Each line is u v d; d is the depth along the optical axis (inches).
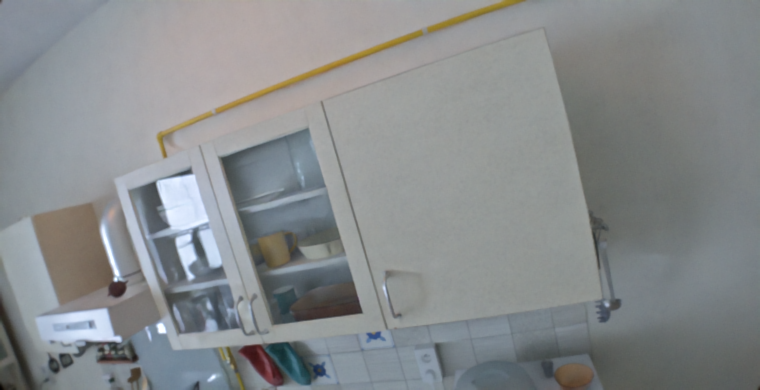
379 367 58.30
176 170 46.60
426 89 36.33
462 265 38.35
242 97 55.83
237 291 47.11
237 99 56.16
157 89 61.61
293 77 52.87
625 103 42.94
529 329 50.65
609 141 44.20
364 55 49.58
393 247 40.13
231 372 67.57
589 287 35.18
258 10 53.98
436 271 39.24
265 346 64.01
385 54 50.01
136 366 75.93
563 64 44.20
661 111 41.88
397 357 57.09
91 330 49.48
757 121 38.47
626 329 47.20
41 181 75.72
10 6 48.25
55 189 74.46
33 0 50.94
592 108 44.13
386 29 49.39
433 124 36.72
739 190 40.47
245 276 46.32
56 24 61.44
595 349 48.80
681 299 44.55
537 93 33.62
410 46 48.92
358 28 50.40
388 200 39.37
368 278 41.60
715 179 41.21
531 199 35.37
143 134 64.13
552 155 34.17
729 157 40.29
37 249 59.45
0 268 89.69
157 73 61.08
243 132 42.85
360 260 41.49
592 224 46.39
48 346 64.56
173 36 58.95
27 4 50.95
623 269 46.15
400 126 37.66
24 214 80.21
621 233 45.54
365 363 58.95
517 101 34.22
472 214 37.17
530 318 50.36
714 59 38.98
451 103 35.90
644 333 46.59
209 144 44.46
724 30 37.94
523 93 33.96
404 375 57.42
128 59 62.48
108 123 66.31
